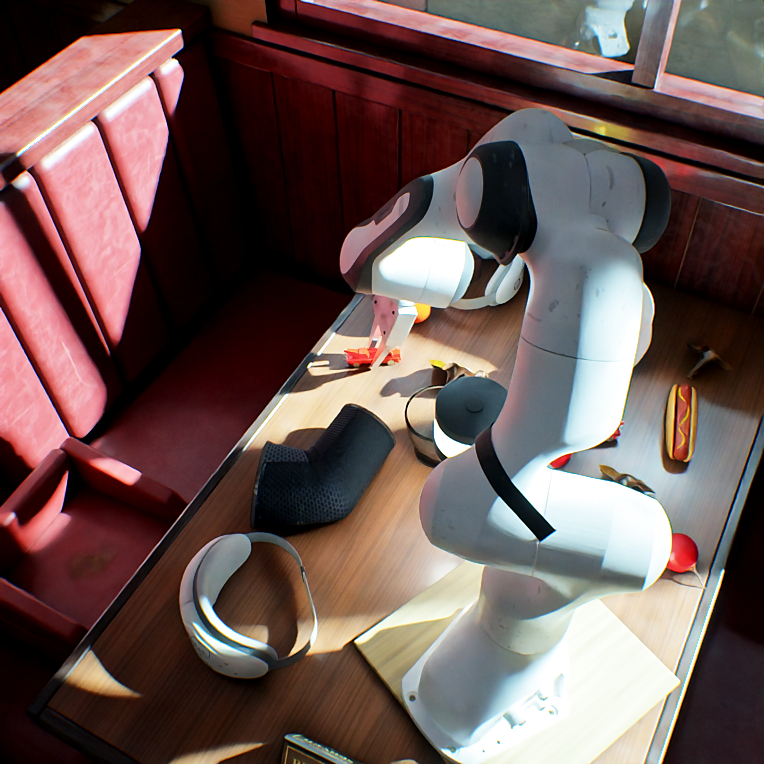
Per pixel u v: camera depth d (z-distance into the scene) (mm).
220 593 1284
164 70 1714
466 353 1572
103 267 1716
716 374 1532
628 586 904
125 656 1226
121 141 1663
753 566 1628
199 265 1976
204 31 1781
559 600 954
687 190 1505
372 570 1304
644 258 1650
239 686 1196
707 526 1342
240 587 1290
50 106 1529
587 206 871
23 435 1658
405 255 1240
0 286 1521
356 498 1336
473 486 910
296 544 1333
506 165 857
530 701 1122
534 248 870
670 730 1151
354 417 1399
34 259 1561
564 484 919
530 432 874
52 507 1589
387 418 1482
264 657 1162
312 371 1551
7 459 1641
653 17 1384
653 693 1171
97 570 1542
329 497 1318
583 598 937
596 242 830
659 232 916
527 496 898
